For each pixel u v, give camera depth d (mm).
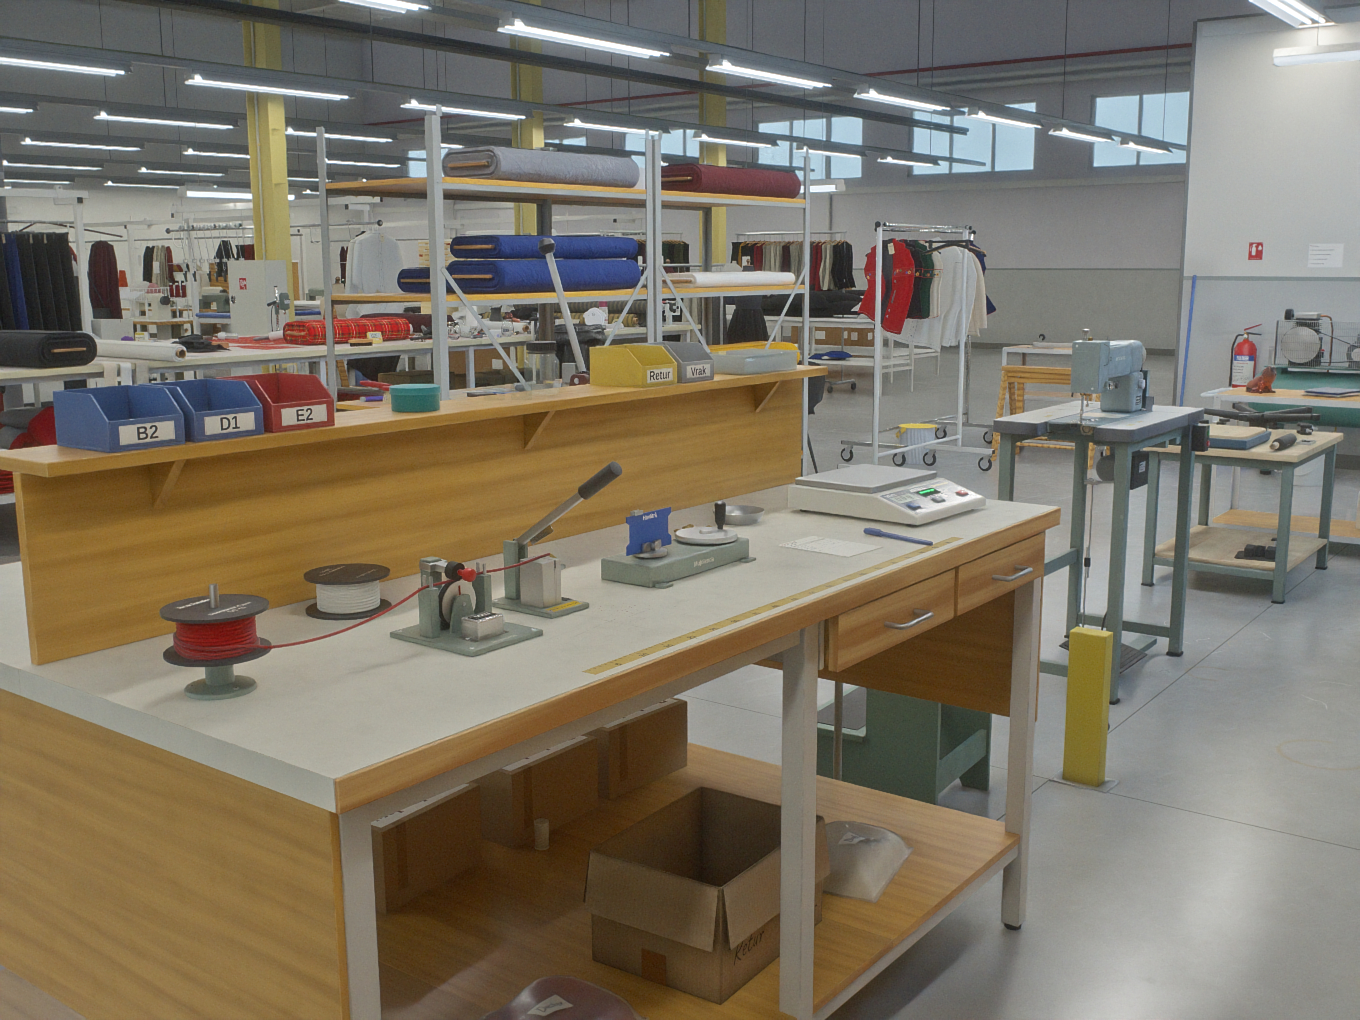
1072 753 3628
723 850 2525
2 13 23366
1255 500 7916
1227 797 3532
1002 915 2844
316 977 1371
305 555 1965
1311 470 8325
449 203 28640
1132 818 3405
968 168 21664
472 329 9000
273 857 1385
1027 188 21013
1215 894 2990
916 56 21797
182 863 1496
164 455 1693
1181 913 2904
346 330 8386
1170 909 2923
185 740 1439
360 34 11874
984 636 2819
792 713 2037
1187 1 19178
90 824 1611
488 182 4528
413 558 2134
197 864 1477
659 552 2088
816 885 2396
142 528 1752
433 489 2152
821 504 2610
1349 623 5218
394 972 2260
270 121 11388
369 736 1405
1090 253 20568
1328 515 6084
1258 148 9117
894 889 2552
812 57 22936
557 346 9029
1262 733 4010
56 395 1704
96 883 1624
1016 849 2792
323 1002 1370
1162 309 20041
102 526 1707
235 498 1860
